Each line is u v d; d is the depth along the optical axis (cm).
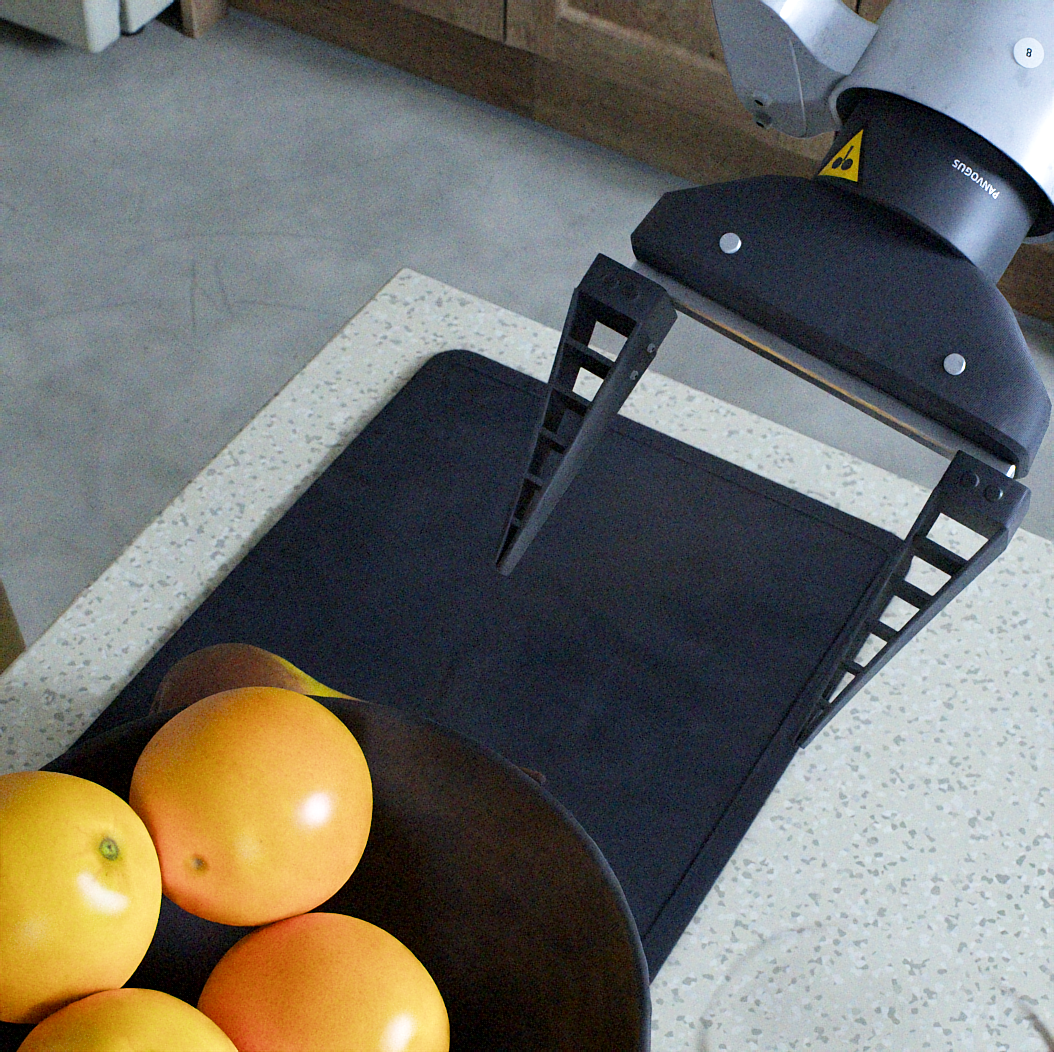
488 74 224.6
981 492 52.4
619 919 54.0
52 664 81.2
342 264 209.9
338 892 58.4
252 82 229.6
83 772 55.8
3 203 213.1
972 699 83.3
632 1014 52.3
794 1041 72.5
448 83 228.5
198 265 208.4
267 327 202.9
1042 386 52.4
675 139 217.7
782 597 85.8
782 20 52.8
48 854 47.8
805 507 89.3
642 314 54.7
